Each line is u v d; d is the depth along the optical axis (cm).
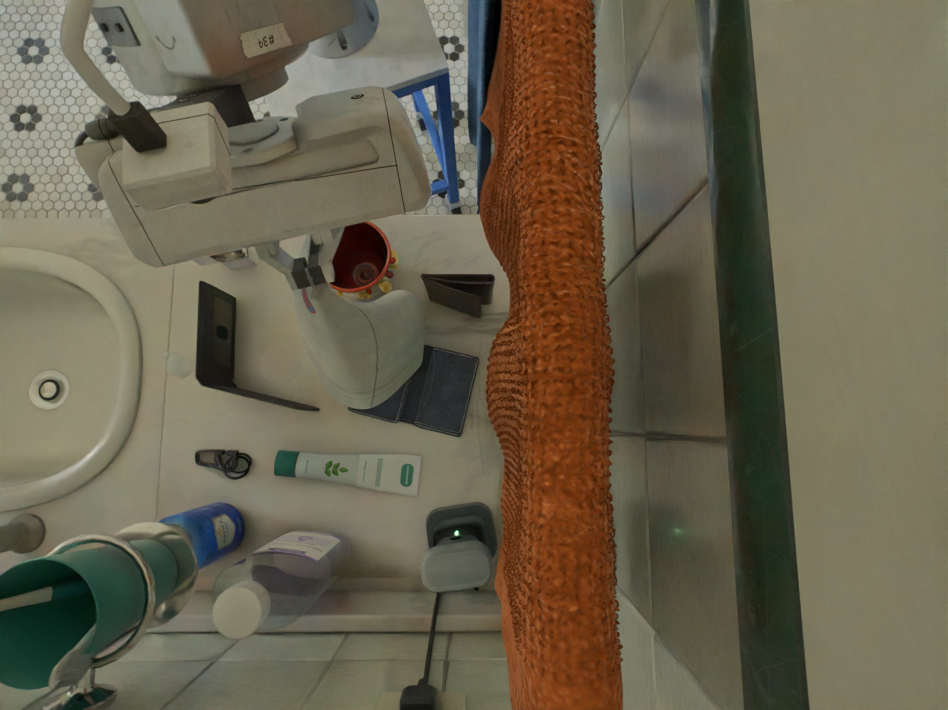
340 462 65.8
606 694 16.2
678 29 25.9
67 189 161.5
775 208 18.7
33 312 83.5
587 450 17.2
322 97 33.9
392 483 67.0
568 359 17.5
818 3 16.3
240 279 71.3
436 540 62.1
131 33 25.0
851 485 14.9
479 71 67.5
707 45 22.3
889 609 13.6
